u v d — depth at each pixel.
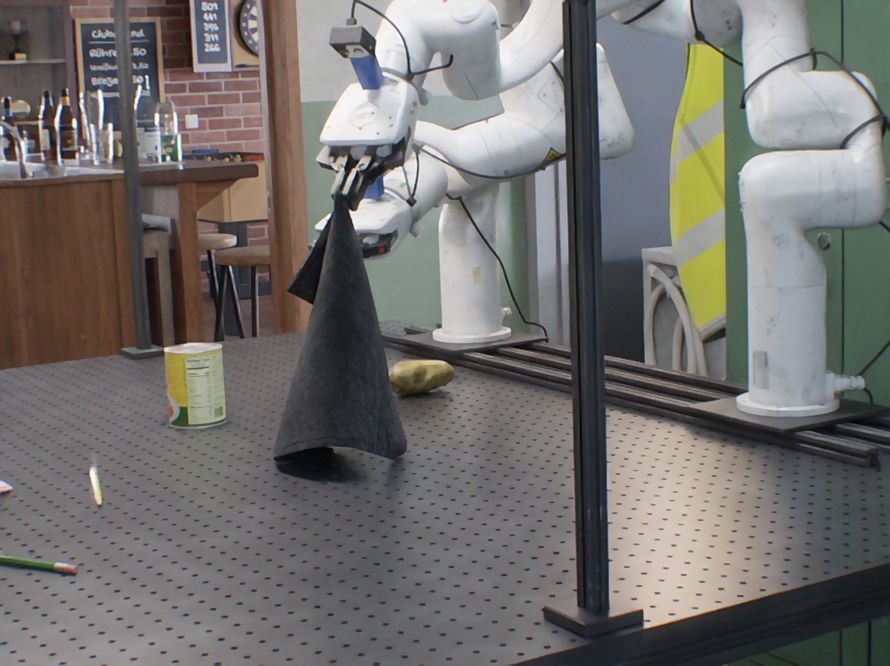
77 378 2.514
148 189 5.159
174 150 5.403
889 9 2.548
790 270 1.913
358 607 1.376
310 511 1.688
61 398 2.359
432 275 4.250
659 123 4.445
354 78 4.059
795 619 1.401
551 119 2.220
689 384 2.239
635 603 1.358
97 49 9.968
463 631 1.306
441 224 2.563
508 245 4.366
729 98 2.894
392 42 1.944
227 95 10.483
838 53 2.654
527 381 2.343
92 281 4.849
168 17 10.206
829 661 2.841
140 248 2.670
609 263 4.417
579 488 1.300
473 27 1.932
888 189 2.596
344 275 1.843
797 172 1.899
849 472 1.761
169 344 5.049
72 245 4.803
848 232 2.683
